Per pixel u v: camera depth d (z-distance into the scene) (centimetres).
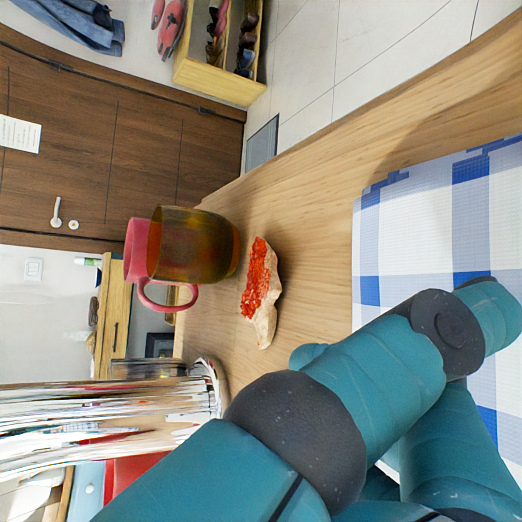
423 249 14.6
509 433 11.8
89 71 189.4
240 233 37.1
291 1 193.1
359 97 135.1
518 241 11.6
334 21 154.4
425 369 5.6
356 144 22.0
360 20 138.5
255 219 34.1
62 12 171.3
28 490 175.3
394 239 15.7
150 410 33.3
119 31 189.3
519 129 13.6
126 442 31.9
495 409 12.2
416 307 6.3
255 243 30.8
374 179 20.4
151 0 206.6
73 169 187.0
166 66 210.6
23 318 175.8
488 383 12.4
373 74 129.1
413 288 14.9
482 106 14.9
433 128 17.1
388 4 125.6
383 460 10.1
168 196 210.8
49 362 181.0
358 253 18.5
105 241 194.0
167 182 210.6
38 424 28.8
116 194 197.2
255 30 212.5
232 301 37.3
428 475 5.3
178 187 213.6
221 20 201.0
